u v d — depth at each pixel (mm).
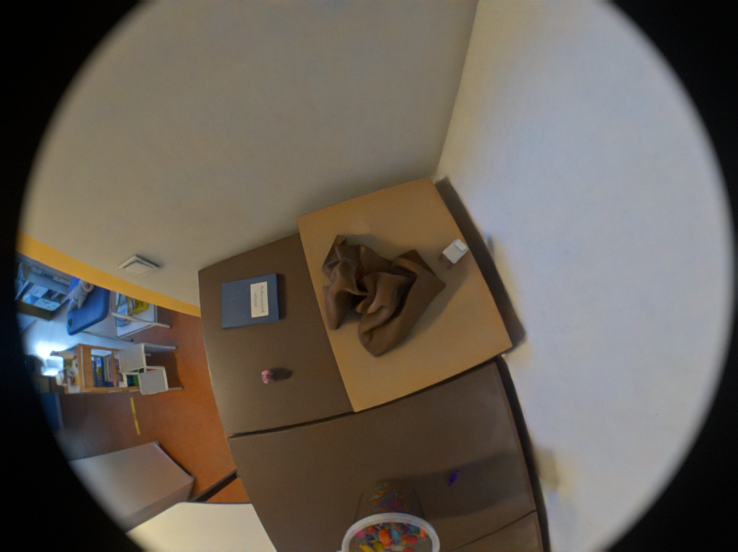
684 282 95
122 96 138
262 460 387
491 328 363
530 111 208
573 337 251
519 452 377
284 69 218
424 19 194
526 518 314
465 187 426
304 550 308
